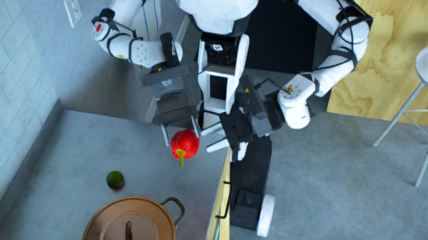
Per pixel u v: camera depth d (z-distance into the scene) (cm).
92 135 157.9
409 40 224.2
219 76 181.4
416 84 244.4
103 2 188.0
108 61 202.2
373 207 235.1
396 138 261.9
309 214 234.1
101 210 125.6
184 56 311.7
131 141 155.6
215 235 179.3
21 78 137.2
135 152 152.6
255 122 119.5
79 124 161.2
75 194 143.4
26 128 143.9
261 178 229.0
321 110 277.1
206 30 156.6
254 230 222.6
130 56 129.6
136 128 159.1
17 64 134.1
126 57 139.5
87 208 140.1
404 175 246.3
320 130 267.6
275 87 290.5
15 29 130.7
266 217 213.8
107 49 143.2
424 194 238.6
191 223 135.6
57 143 156.3
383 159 253.3
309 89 117.9
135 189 143.7
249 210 214.3
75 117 163.3
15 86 134.8
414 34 220.9
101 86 198.7
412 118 264.5
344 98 264.4
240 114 123.2
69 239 133.9
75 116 163.6
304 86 118.5
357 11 126.8
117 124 160.5
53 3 150.2
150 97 272.1
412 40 223.8
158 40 271.0
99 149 154.0
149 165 149.2
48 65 152.9
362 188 242.3
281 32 322.5
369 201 237.4
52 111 157.6
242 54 172.2
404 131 264.8
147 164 149.4
